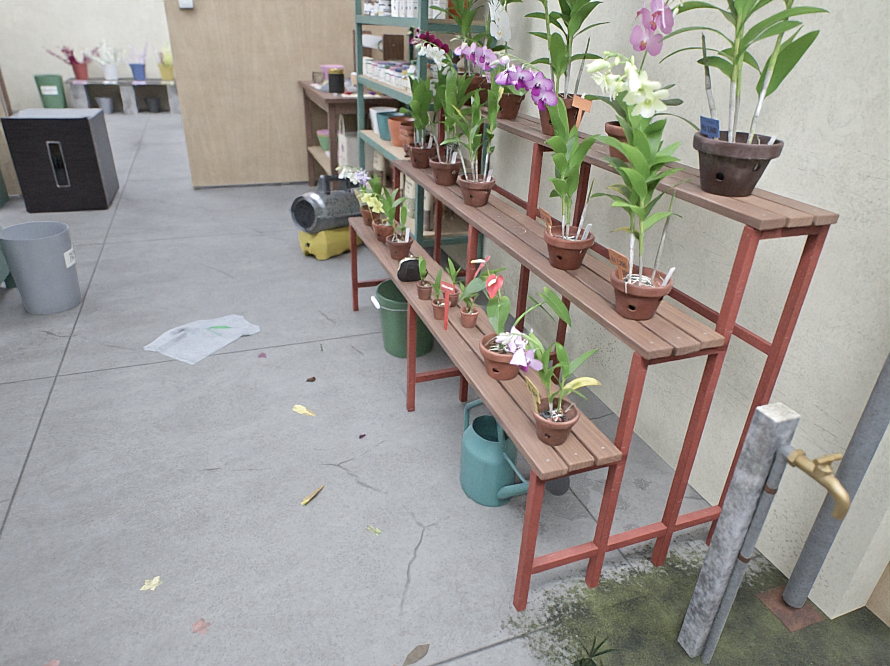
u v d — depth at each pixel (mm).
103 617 1387
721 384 1693
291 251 3550
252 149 4682
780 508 1558
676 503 1478
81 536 1594
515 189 2694
